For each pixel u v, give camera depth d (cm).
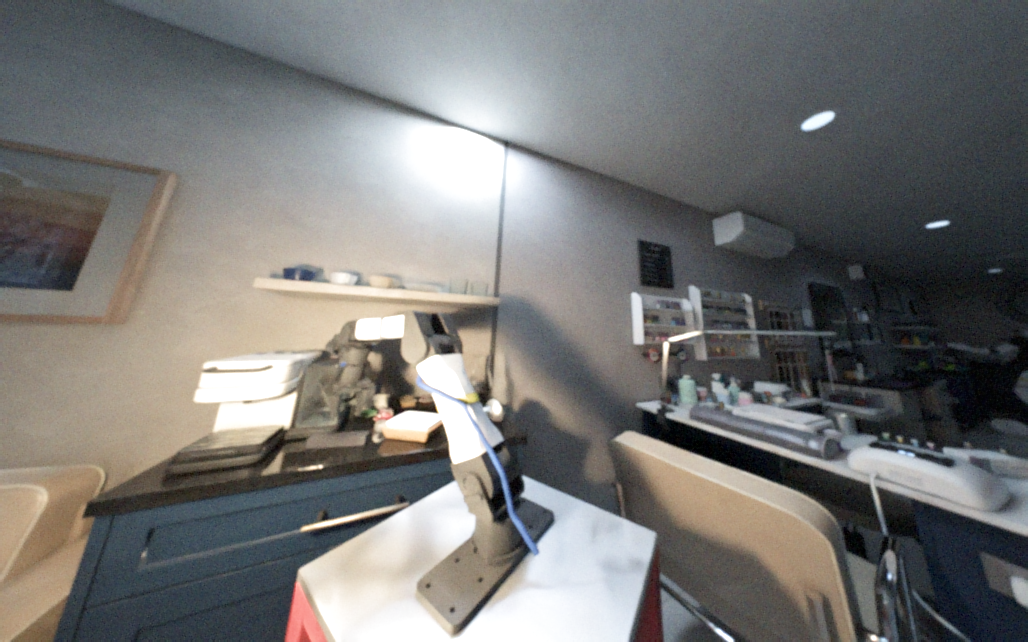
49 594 45.8
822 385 221.4
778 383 167.0
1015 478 70.5
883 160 142.5
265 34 88.7
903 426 184.0
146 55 82.6
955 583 58.9
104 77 77.8
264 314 83.4
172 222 78.4
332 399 54.3
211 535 42.5
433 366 42.0
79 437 64.7
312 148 97.5
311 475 47.4
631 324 149.6
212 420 74.6
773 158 143.2
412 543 34.2
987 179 156.6
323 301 90.5
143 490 39.9
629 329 148.2
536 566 31.3
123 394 68.8
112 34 80.1
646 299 156.7
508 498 32.7
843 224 221.9
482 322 113.0
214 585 41.3
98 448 65.6
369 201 102.5
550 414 118.7
